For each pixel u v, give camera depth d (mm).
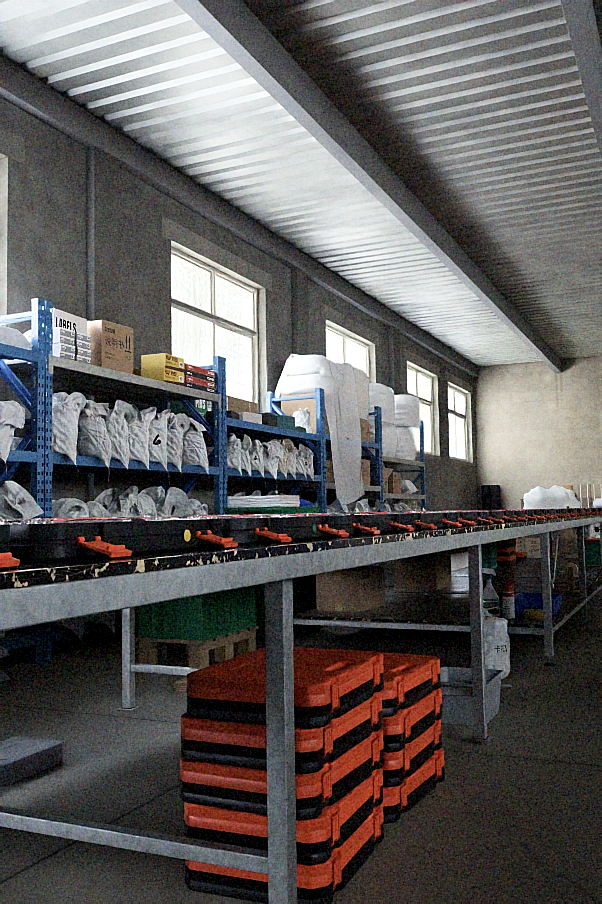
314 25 5249
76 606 902
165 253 7313
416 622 4669
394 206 7568
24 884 1857
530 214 8643
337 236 9259
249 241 8656
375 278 10915
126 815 2274
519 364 17404
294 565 1398
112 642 5390
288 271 9598
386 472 10415
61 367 4979
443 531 2244
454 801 2338
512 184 7857
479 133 6762
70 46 5407
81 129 6196
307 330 9806
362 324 11737
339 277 10754
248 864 1537
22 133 5774
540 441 17132
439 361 15340
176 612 4465
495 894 1769
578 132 6808
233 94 6063
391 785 2188
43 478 4793
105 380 5644
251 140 6852
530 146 7021
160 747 2934
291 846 1517
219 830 1791
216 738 1812
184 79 5883
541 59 5701
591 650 4771
